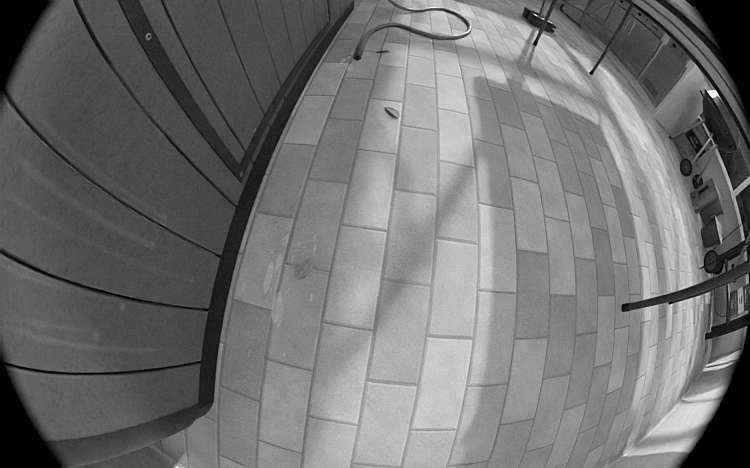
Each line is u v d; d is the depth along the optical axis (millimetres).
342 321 428
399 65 709
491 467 296
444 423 351
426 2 1032
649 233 498
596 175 573
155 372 206
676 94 528
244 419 341
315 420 353
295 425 347
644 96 940
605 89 850
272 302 437
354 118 606
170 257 263
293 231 490
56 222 79
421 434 343
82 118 89
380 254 475
